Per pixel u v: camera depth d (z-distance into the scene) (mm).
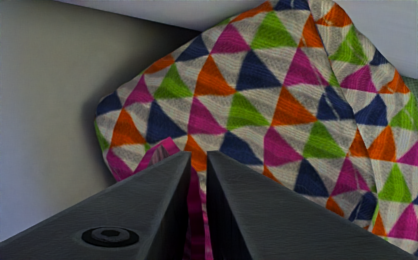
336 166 201
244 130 210
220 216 129
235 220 113
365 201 194
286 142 206
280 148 207
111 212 114
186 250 164
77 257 99
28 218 232
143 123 219
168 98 215
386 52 219
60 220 110
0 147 235
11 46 239
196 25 225
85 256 99
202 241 136
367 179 197
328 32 213
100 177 234
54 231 106
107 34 241
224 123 211
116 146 224
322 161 203
